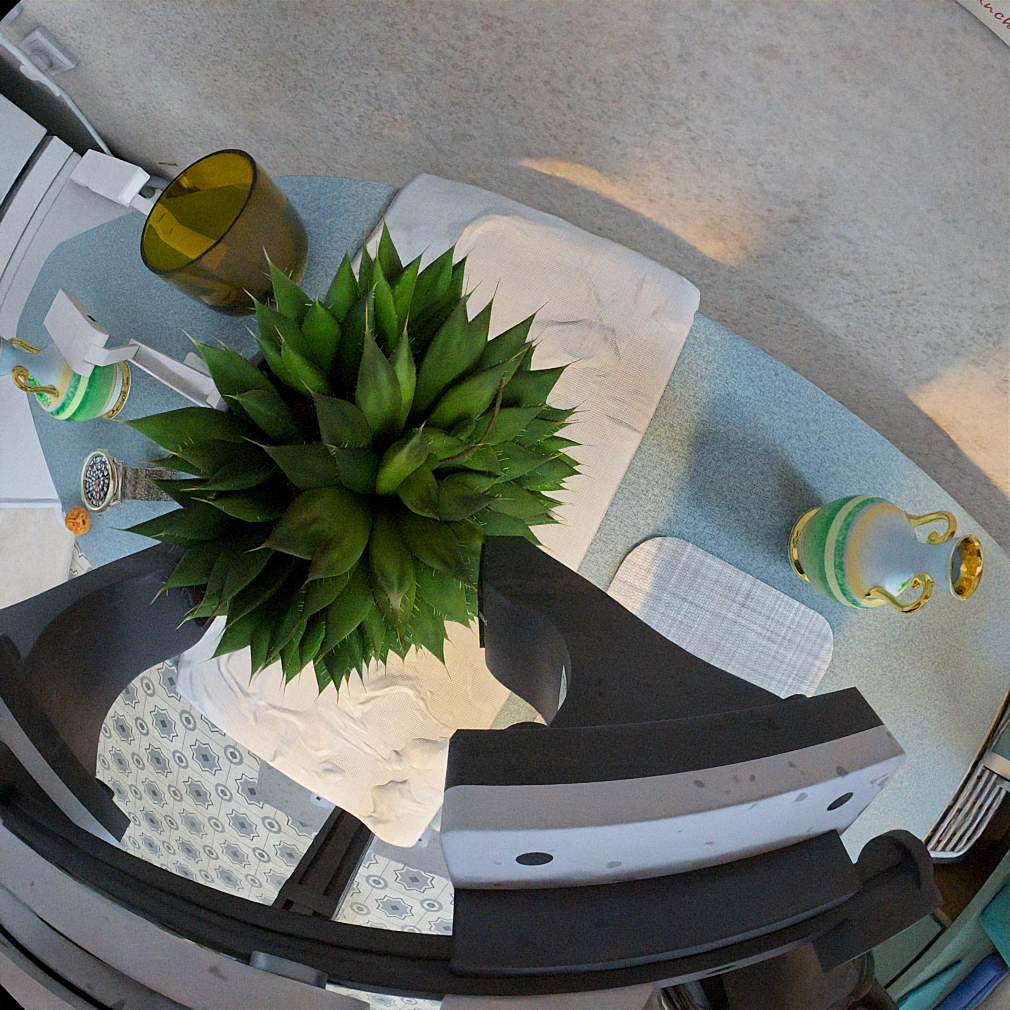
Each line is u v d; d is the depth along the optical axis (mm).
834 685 234
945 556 126
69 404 189
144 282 242
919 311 181
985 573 232
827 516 196
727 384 236
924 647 233
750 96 128
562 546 235
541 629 71
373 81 203
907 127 93
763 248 222
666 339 234
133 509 241
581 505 234
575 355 234
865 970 60
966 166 87
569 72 159
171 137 318
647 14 108
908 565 151
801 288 235
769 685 233
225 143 322
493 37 148
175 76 201
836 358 278
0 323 306
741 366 236
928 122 83
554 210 292
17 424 404
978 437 229
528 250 233
